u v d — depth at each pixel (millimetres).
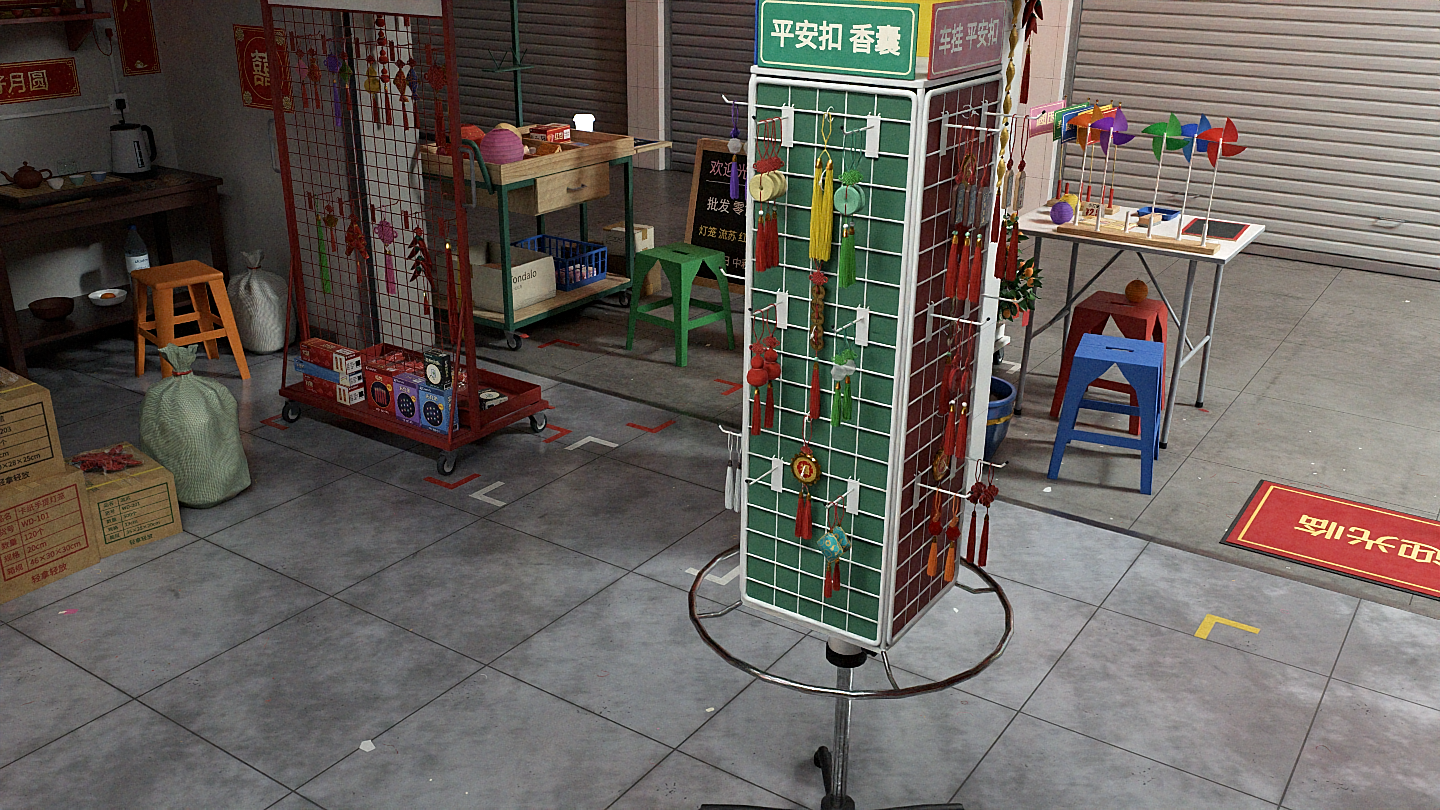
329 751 2859
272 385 5044
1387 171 6670
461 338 4133
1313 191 6904
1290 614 3467
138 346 5053
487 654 3238
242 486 4055
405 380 4289
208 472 3920
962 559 2507
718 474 4291
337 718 2976
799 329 2050
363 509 4012
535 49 9747
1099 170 7547
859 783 2774
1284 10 6717
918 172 1851
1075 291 6430
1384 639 3352
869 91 1844
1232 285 6566
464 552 3751
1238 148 4122
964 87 1906
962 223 1979
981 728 2966
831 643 2371
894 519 2063
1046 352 5527
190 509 3999
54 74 5184
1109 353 4177
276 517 3953
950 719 2998
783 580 2233
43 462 3494
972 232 2072
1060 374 4768
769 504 2199
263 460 4359
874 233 1917
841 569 2151
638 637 3322
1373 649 3305
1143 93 7260
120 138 5220
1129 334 4585
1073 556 3768
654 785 2760
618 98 9432
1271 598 3547
